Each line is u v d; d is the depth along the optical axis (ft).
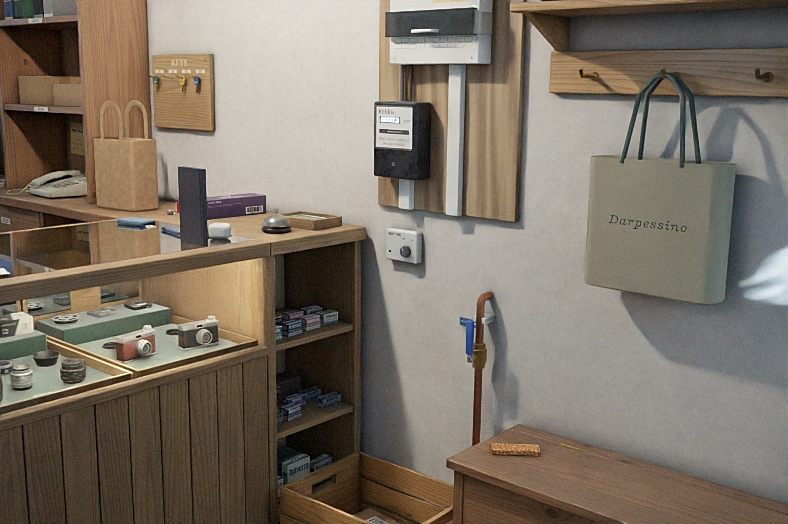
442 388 8.540
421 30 7.600
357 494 9.018
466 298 8.196
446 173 8.072
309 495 8.458
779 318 6.359
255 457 8.223
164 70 10.627
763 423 6.541
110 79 10.563
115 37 10.536
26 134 11.993
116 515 7.173
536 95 7.413
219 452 7.890
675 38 6.573
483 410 8.248
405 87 8.247
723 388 6.704
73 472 6.833
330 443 9.463
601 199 6.741
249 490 8.224
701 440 6.878
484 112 7.707
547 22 6.874
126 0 10.575
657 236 6.486
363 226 8.811
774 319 6.384
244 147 9.968
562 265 7.476
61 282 6.470
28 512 6.606
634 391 7.198
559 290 7.529
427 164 8.130
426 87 8.086
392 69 8.320
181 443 7.565
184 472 7.632
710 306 6.682
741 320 6.542
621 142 6.970
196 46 10.280
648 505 6.406
